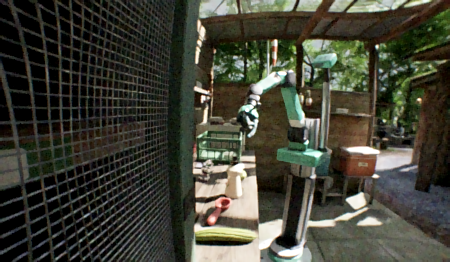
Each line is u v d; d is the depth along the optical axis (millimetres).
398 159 5163
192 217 286
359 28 2370
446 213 2149
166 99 227
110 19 265
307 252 1495
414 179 3358
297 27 2547
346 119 2770
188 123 253
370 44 2569
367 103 2687
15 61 298
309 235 1821
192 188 279
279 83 1118
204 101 1539
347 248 1541
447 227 1874
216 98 2971
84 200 315
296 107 1218
